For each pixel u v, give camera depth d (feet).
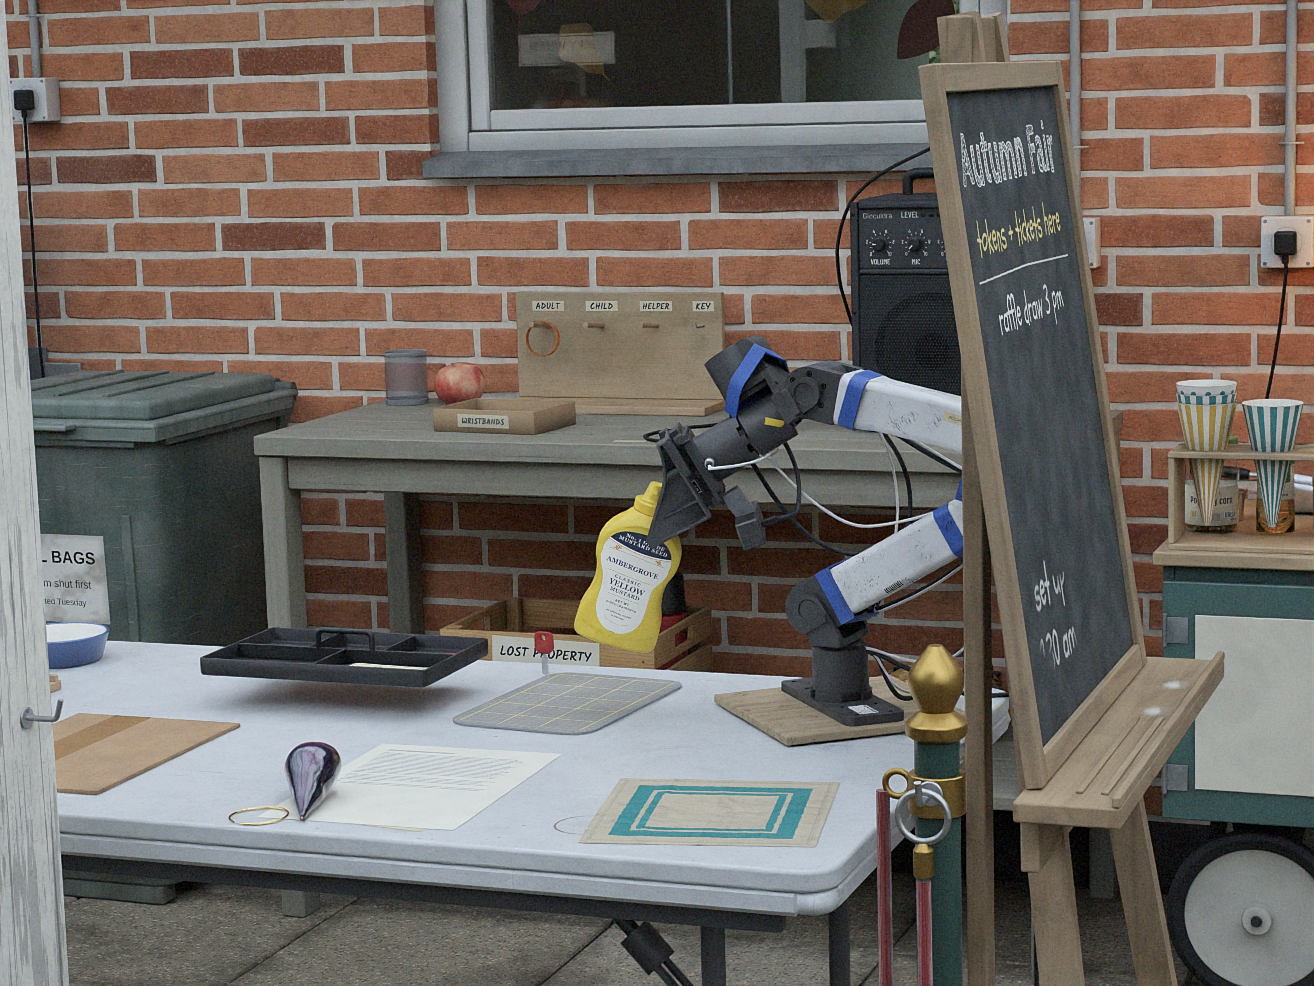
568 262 16.133
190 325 17.113
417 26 16.232
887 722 9.458
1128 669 9.252
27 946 8.426
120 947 15.008
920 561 9.440
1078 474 8.967
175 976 14.489
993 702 9.890
